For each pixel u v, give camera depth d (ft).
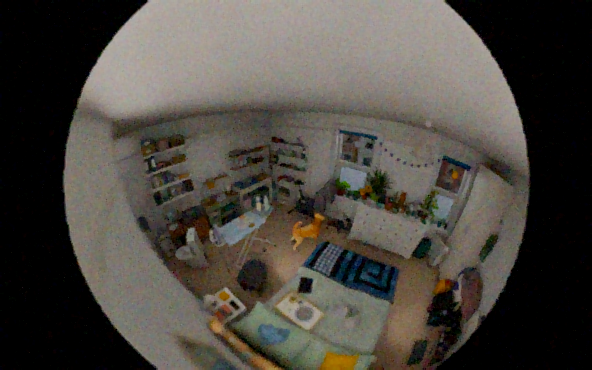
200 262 6.613
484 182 3.067
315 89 2.328
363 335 2.721
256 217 7.664
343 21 0.389
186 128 7.122
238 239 6.178
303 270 5.817
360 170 10.373
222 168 10.354
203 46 0.534
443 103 1.032
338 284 5.080
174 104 2.142
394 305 4.659
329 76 1.466
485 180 2.975
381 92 1.730
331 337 2.891
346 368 1.301
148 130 4.968
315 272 5.743
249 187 11.353
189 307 1.942
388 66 0.802
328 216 12.560
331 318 3.657
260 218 7.607
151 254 1.885
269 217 12.201
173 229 6.766
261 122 12.222
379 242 8.579
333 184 10.733
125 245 0.863
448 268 4.441
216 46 0.592
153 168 5.388
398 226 7.480
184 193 7.622
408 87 1.115
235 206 11.021
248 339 2.539
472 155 4.225
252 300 5.586
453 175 5.874
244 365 1.020
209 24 0.324
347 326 3.098
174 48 0.397
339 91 2.275
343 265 5.984
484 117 0.477
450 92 0.647
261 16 0.370
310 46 0.744
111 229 0.620
